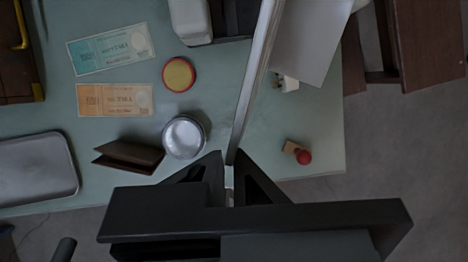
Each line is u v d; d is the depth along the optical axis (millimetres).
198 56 499
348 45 994
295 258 66
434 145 1336
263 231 70
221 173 120
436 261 1460
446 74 774
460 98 1294
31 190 536
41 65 495
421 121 1311
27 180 532
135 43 492
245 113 104
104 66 497
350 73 1013
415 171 1359
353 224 68
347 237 68
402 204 71
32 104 508
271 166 542
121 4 479
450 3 738
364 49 1240
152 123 520
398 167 1353
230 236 71
